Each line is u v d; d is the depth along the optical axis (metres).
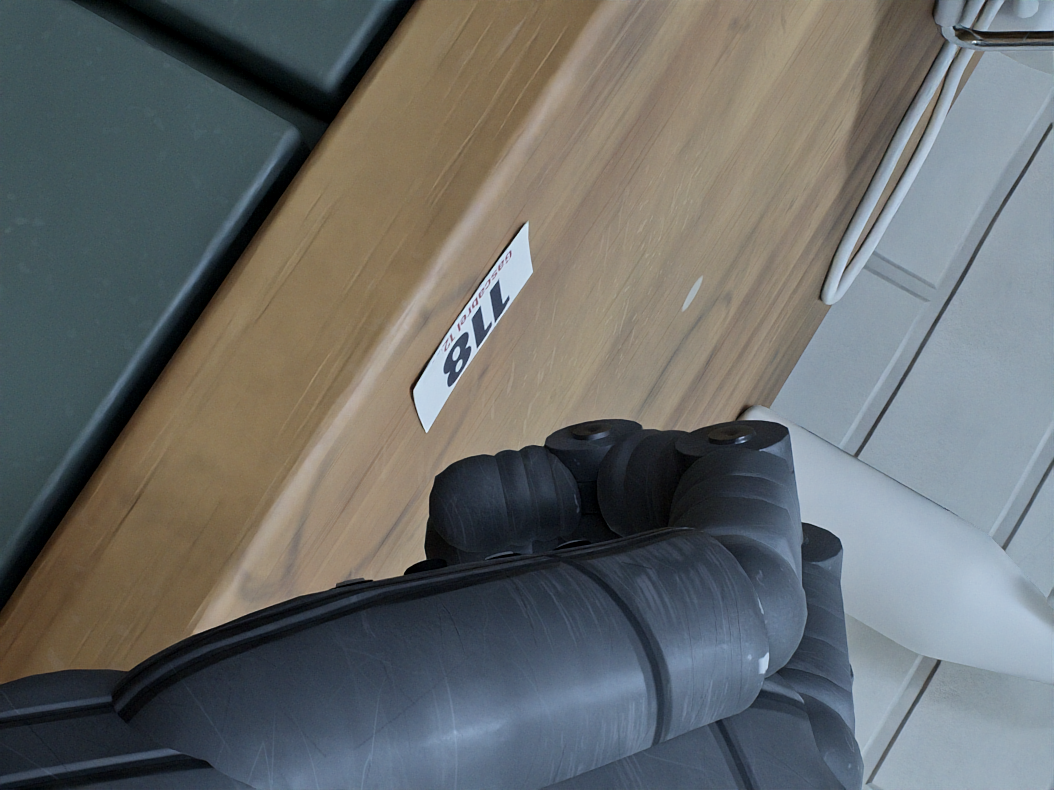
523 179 0.341
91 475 0.340
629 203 0.426
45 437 0.333
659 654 0.143
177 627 0.315
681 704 0.145
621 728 0.142
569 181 0.370
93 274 0.341
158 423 0.325
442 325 0.343
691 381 0.651
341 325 0.327
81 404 0.334
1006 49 0.720
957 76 0.854
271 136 0.345
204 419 0.325
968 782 0.893
